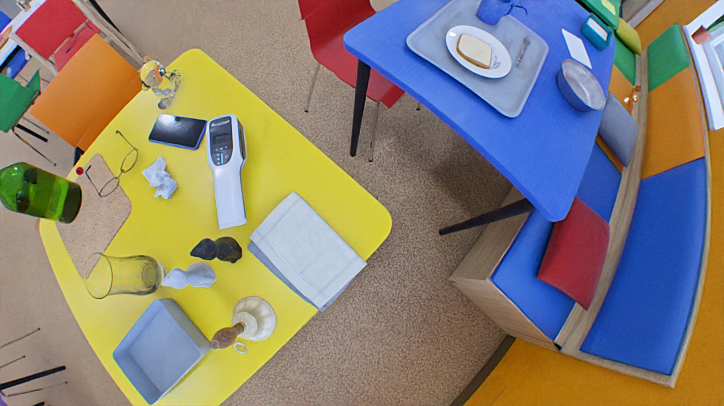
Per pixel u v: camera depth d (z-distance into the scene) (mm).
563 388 579
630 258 617
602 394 431
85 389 888
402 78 533
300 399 995
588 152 513
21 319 933
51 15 561
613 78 990
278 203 459
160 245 432
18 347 871
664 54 831
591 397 457
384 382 1026
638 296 497
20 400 752
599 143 885
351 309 1107
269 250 432
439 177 1266
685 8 725
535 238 746
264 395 991
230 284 422
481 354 1059
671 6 907
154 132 479
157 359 376
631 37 1035
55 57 810
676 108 637
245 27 1497
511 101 530
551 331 687
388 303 1117
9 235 1074
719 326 219
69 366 911
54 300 1008
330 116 1330
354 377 1030
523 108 531
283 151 483
